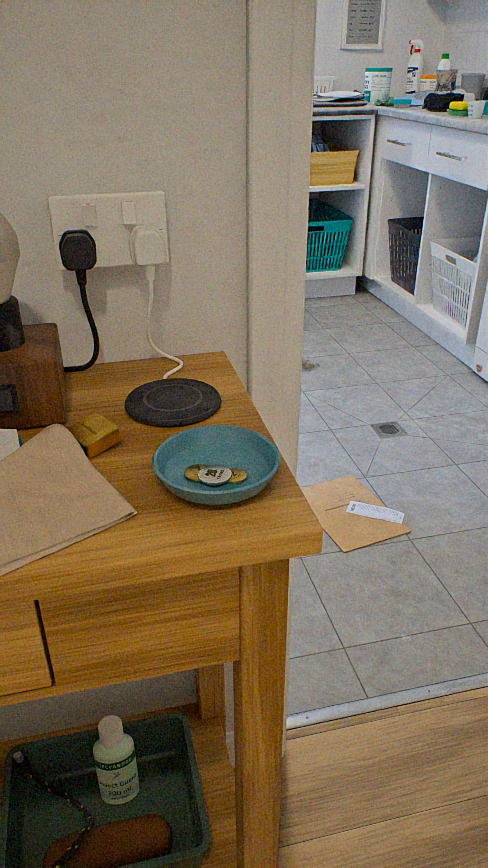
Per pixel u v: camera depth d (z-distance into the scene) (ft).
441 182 8.891
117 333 2.461
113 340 2.470
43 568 1.486
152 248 2.186
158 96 2.113
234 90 2.155
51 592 1.501
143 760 3.155
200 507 1.682
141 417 2.056
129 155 2.177
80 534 1.580
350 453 6.883
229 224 2.361
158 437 1.993
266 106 2.146
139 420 2.061
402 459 6.773
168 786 3.043
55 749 3.022
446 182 8.907
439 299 9.278
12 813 2.779
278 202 2.305
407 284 10.179
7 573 1.473
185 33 2.046
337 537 5.666
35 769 3.044
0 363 1.919
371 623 4.825
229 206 2.331
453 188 8.970
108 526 1.607
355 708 4.190
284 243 2.387
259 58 2.074
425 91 10.202
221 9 2.038
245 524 1.619
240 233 2.386
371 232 10.716
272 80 2.113
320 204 12.051
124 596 1.651
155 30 2.024
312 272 11.047
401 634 4.731
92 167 2.168
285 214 2.337
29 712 3.303
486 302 8.046
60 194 2.186
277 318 2.518
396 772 3.823
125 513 1.629
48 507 1.639
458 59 11.315
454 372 8.610
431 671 4.445
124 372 2.405
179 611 1.718
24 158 2.110
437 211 9.077
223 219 2.348
